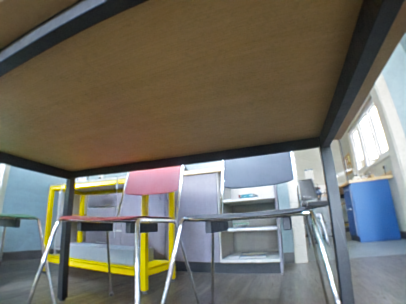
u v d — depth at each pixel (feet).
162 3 0.990
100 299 3.613
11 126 2.150
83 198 6.936
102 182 5.227
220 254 5.850
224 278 5.229
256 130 2.509
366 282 3.750
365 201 9.466
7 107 1.783
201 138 2.697
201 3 1.000
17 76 1.405
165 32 1.167
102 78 1.522
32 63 1.301
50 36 0.967
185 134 2.565
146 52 1.308
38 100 1.722
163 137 2.630
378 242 8.526
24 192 7.385
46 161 3.441
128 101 1.839
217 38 1.222
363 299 2.990
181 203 6.616
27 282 4.300
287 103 1.940
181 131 2.480
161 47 1.275
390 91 6.863
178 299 3.748
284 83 1.649
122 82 1.584
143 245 4.336
